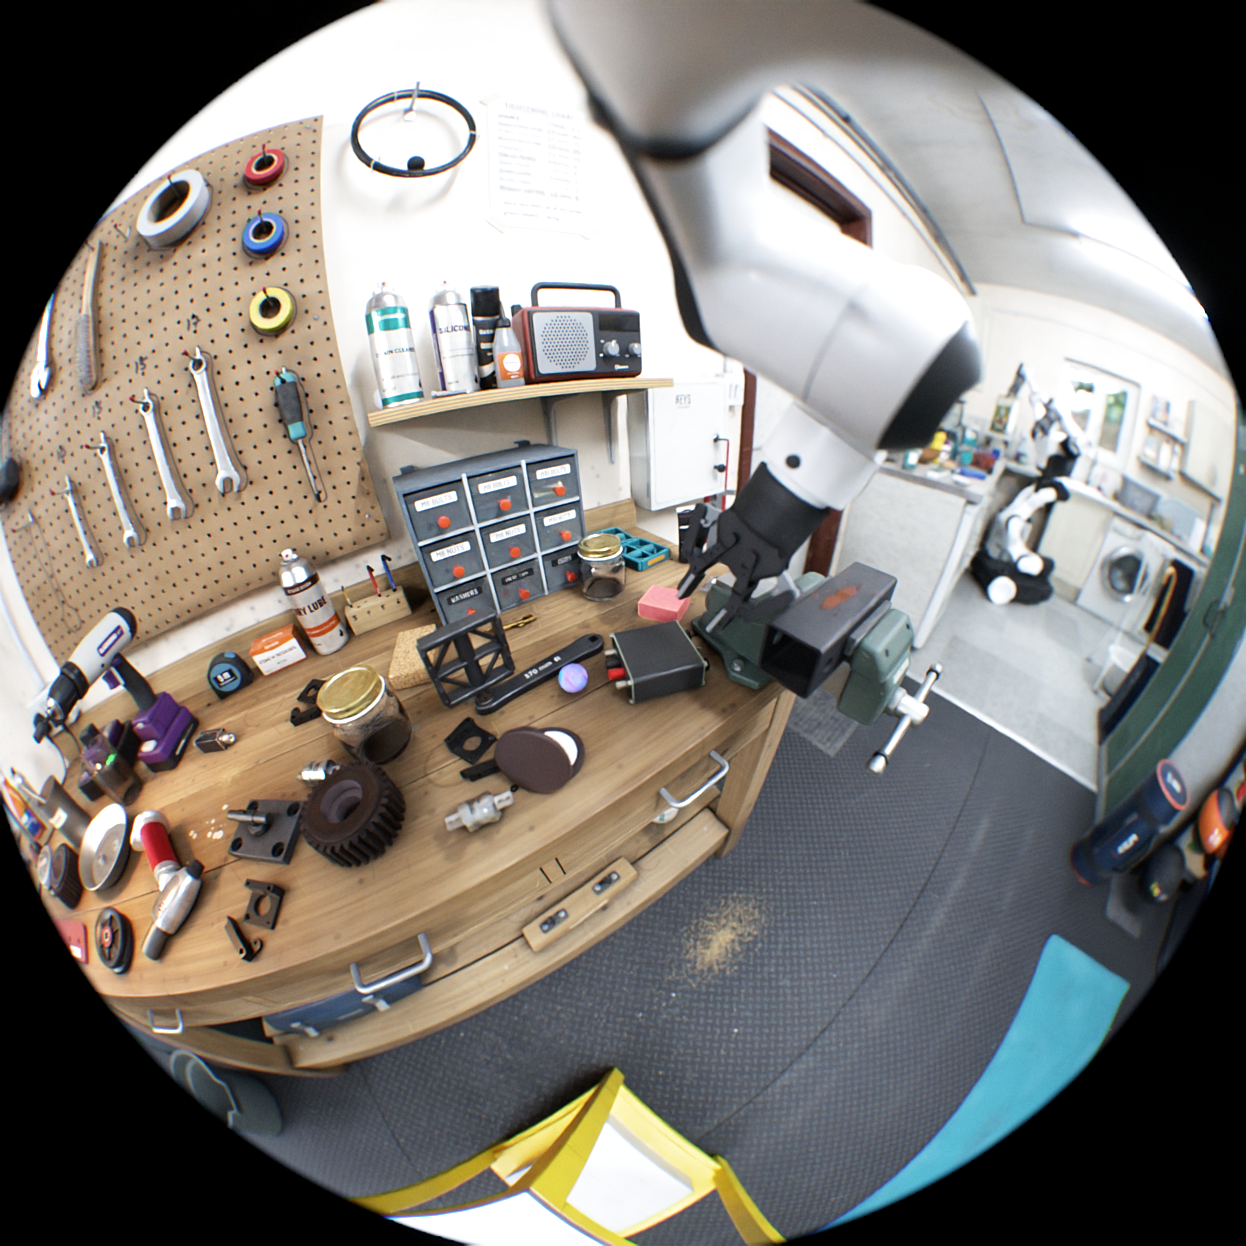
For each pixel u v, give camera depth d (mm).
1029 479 2256
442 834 294
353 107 189
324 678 479
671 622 487
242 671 449
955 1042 383
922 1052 404
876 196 879
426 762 362
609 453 801
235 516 408
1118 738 798
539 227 488
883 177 845
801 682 331
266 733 382
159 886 156
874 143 651
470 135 303
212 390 312
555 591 656
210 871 212
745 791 756
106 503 245
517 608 617
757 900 886
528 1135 327
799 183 756
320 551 518
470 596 557
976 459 1686
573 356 534
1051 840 747
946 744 1217
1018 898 648
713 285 150
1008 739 1157
